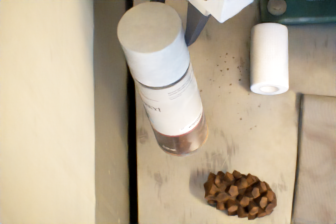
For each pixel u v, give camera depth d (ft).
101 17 2.463
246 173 2.961
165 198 2.932
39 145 1.445
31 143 1.380
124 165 2.905
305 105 2.984
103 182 2.300
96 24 2.334
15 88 1.284
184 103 2.256
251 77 2.975
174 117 2.292
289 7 3.115
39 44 1.493
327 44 3.123
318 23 3.136
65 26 1.793
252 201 2.814
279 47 2.972
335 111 2.991
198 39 3.129
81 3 2.057
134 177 3.296
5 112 1.212
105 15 2.571
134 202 3.237
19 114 1.302
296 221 2.890
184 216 2.911
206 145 2.995
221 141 3.000
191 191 2.940
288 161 2.976
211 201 2.833
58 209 1.596
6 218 1.187
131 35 2.044
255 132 3.011
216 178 2.791
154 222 2.904
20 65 1.327
